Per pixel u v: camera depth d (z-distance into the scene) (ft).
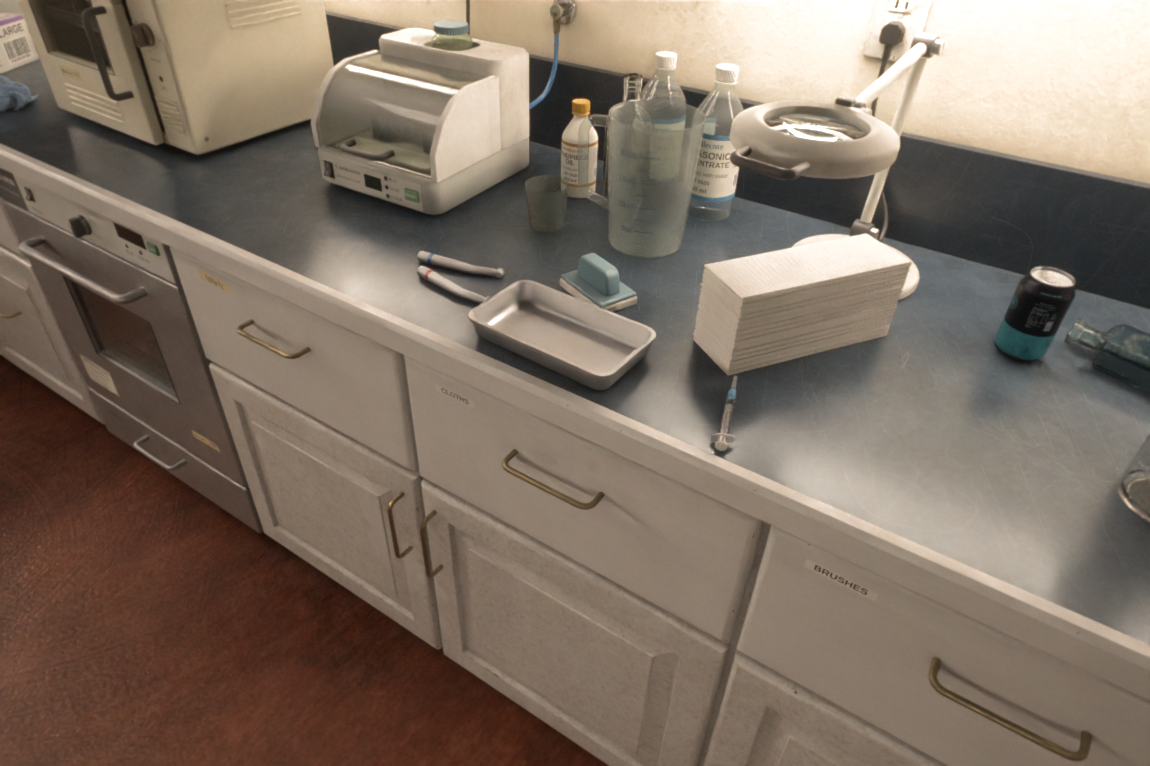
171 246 3.795
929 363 2.944
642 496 2.786
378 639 5.084
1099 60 3.035
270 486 4.837
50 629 5.080
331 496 4.343
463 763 4.443
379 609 4.789
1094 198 3.225
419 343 3.010
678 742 3.528
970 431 2.624
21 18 5.733
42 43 4.595
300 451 4.275
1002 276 3.520
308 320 3.500
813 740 2.974
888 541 2.216
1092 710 2.145
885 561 2.233
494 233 3.737
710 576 2.796
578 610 3.465
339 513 4.399
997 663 2.251
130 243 4.159
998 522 2.287
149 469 6.303
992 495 2.378
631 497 2.824
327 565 4.914
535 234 3.740
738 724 3.176
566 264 3.503
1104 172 3.212
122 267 4.380
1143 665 1.933
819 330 2.908
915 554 2.181
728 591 2.781
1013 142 3.345
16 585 5.353
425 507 3.771
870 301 2.920
